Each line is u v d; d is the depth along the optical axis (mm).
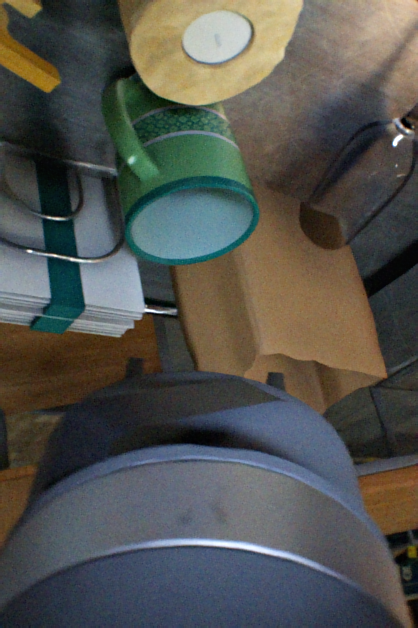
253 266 604
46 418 3391
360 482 1510
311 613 105
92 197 593
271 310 592
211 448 131
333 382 698
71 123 556
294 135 618
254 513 118
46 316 532
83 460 135
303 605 105
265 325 579
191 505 118
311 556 115
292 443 162
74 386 2017
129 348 1889
